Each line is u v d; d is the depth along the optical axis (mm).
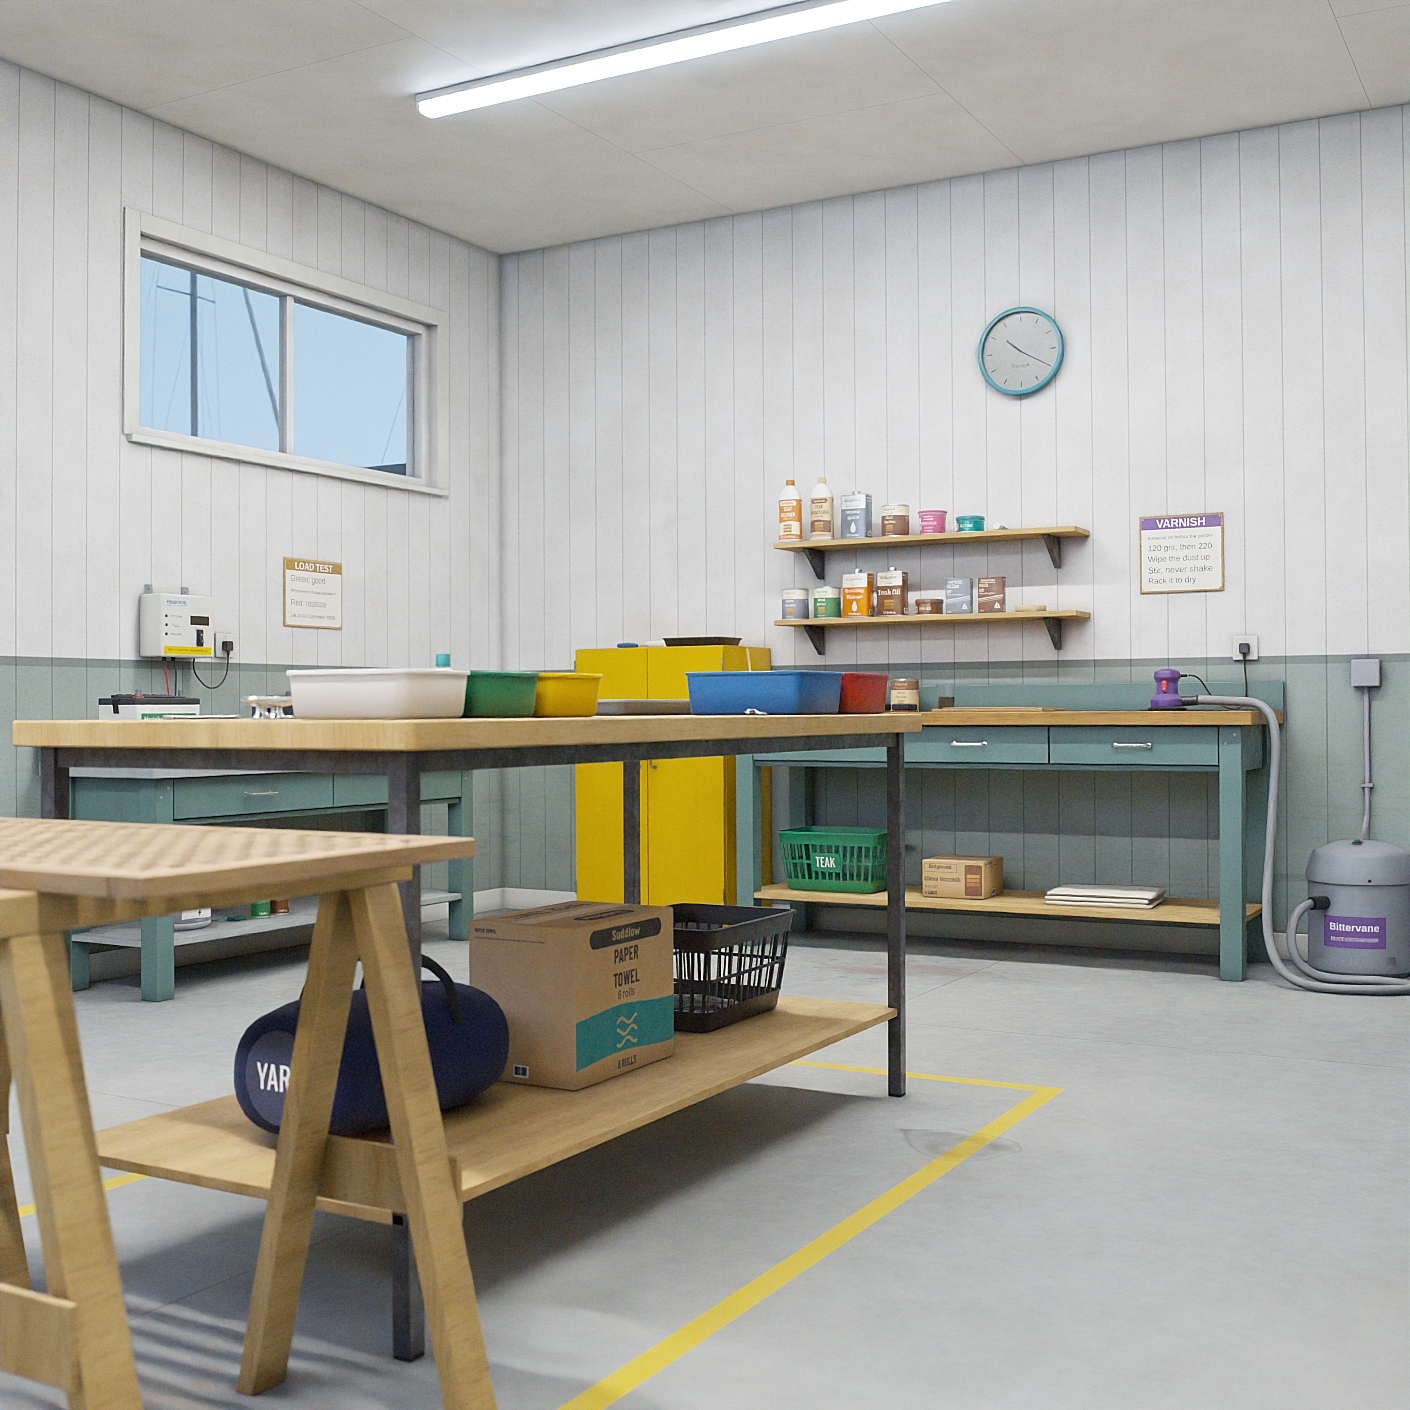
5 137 4982
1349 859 5176
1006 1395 2047
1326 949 5222
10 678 4995
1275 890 5617
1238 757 5147
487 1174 2351
